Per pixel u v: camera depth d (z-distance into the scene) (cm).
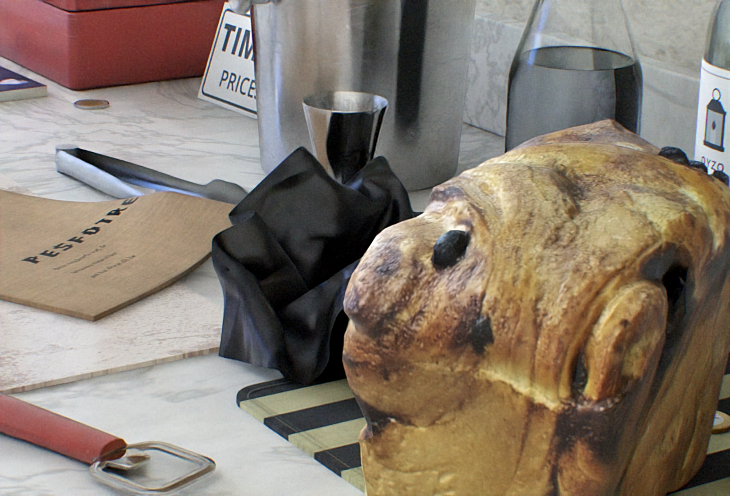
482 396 61.9
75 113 135.8
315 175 94.3
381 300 62.6
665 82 116.4
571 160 70.0
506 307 61.3
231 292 89.2
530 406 61.3
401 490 64.9
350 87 114.4
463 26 116.8
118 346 90.6
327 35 113.5
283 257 91.4
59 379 86.5
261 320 87.5
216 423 82.6
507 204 65.7
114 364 88.3
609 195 66.8
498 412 61.9
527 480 62.7
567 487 61.7
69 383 86.7
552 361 60.6
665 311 64.5
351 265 89.5
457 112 119.2
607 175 69.5
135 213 106.8
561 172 69.1
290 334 89.6
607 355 60.9
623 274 63.0
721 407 84.7
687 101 114.9
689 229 66.6
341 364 87.3
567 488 61.8
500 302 61.4
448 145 119.1
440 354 61.7
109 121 133.8
